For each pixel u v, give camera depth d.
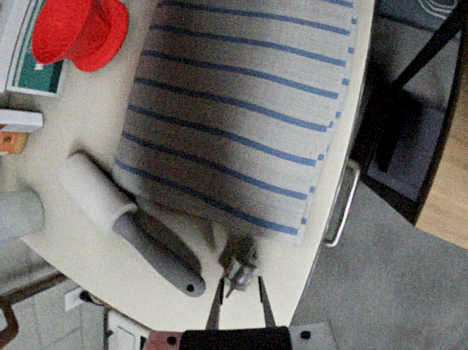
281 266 0.286
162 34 0.297
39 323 0.597
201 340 0.133
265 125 0.278
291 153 0.270
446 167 0.298
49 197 0.381
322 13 0.254
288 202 0.269
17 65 0.271
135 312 0.344
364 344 1.112
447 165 0.297
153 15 0.314
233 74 0.284
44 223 0.389
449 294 0.994
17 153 0.394
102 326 0.917
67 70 0.359
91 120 0.346
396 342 1.068
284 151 0.273
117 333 0.776
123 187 0.326
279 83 0.272
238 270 0.268
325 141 0.263
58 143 0.368
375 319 1.097
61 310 0.692
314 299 1.173
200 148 0.297
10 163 0.417
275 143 0.275
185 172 0.295
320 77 0.259
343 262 1.133
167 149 0.308
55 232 0.381
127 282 0.343
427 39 0.977
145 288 0.335
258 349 0.126
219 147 0.291
